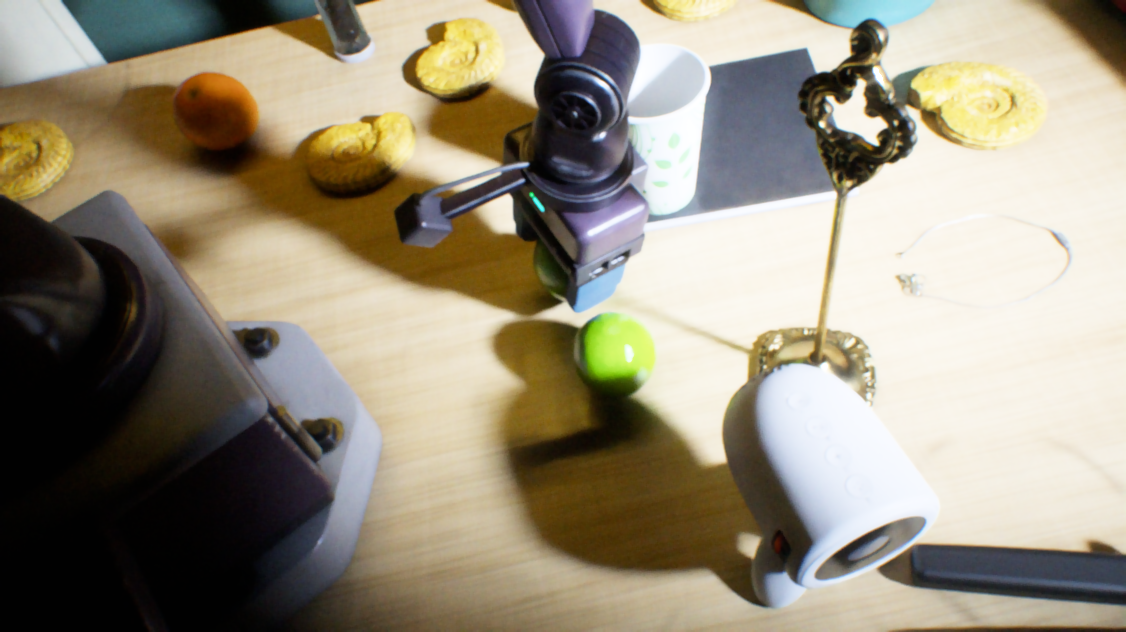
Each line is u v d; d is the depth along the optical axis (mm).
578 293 570
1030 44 729
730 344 605
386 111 811
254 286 707
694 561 521
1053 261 605
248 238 741
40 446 411
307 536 519
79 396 410
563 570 530
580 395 600
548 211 525
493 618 520
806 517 401
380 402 623
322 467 545
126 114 866
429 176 752
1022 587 470
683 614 505
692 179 658
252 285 708
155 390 435
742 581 510
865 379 567
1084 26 731
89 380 414
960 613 483
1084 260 601
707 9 806
